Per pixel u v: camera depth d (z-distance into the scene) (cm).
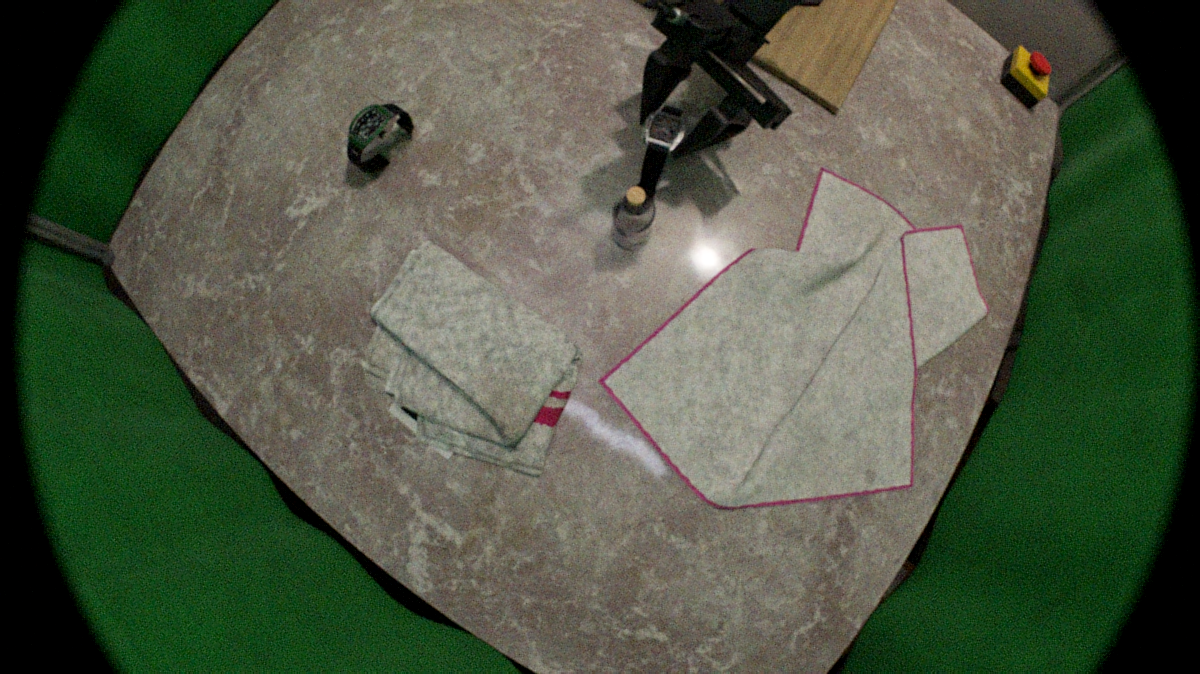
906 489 49.8
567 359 48.0
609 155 54.3
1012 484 39.8
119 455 29.3
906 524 49.3
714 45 34.9
